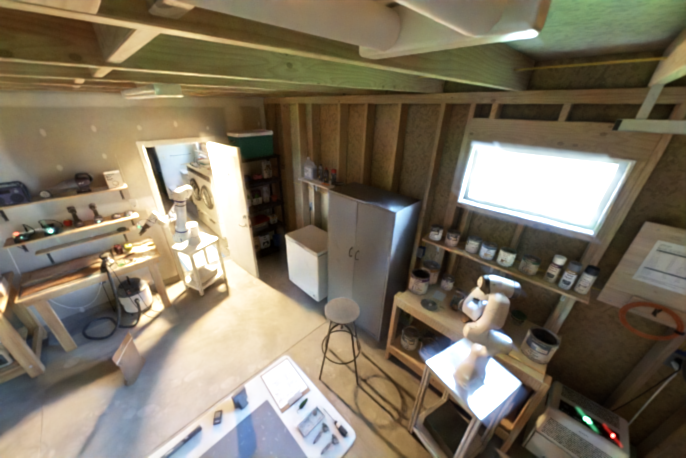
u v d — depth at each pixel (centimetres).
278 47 46.9
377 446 203.8
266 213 468.0
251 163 414.7
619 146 145.1
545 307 209.5
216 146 341.4
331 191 272.3
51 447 201.7
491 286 145.8
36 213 264.3
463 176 212.1
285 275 407.3
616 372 188.4
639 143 139.6
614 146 146.5
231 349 283.6
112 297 338.1
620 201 151.3
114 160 293.9
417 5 10.8
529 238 202.8
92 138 275.2
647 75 139.0
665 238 142.3
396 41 19.2
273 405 163.3
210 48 89.4
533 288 211.6
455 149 223.1
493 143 189.4
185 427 214.8
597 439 160.2
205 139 353.0
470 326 153.3
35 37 63.1
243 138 352.4
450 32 16.5
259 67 103.3
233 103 364.7
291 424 153.6
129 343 251.4
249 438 146.7
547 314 210.0
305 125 356.9
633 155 142.4
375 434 211.2
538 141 170.3
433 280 247.3
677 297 145.7
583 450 168.3
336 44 55.4
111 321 318.8
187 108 327.5
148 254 305.1
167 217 328.2
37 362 252.7
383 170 285.7
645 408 182.6
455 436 189.3
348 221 267.1
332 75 130.0
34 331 281.3
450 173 232.6
